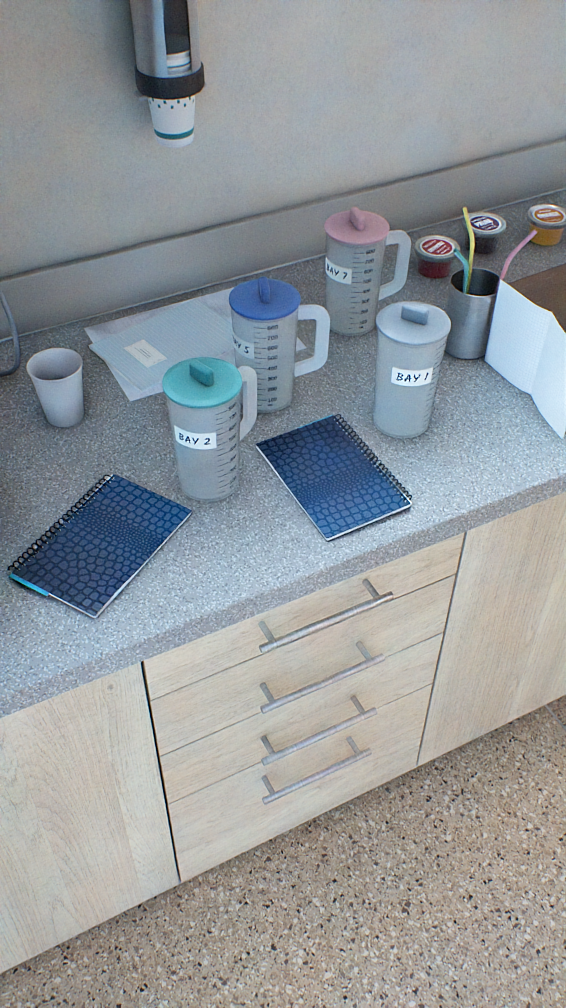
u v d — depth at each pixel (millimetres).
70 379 1274
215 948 1710
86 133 1348
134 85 1336
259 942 1717
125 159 1400
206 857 1622
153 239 1509
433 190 1693
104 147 1373
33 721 1142
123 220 1463
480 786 1936
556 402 1312
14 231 1392
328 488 1238
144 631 1081
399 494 1227
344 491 1233
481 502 1232
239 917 1748
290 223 1594
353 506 1214
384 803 1908
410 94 1559
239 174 1506
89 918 1562
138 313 1537
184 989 1662
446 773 1956
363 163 1604
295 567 1151
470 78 1594
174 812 1462
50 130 1322
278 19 1372
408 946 1714
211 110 1414
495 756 1985
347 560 1162
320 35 1418
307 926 1737
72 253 1459
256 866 1816
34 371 1303
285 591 1142
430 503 1230
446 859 1828
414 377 1237
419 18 1477
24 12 1211
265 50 1393
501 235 1720
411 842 1851
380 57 1489
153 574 1142
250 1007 1642
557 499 1386
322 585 1171
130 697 1205
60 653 1059
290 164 1538
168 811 1460
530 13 1567
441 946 1714
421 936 1726
